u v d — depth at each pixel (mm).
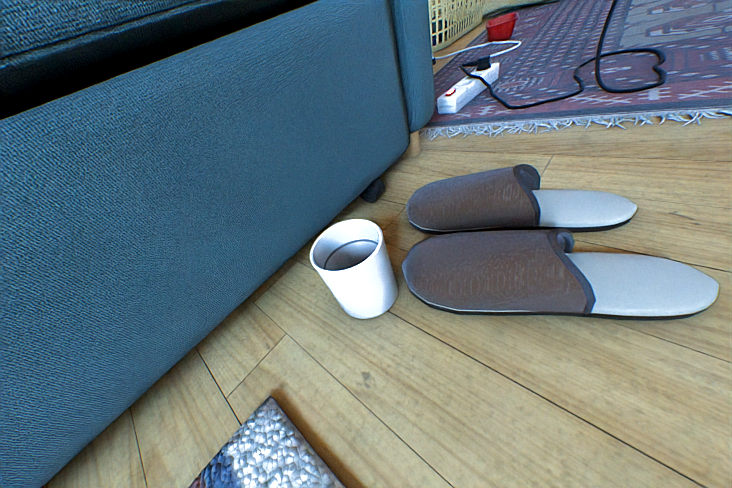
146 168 199
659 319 207
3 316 171
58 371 199
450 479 182
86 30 158
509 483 172
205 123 218
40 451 207
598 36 687
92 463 277
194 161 221
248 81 233
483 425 198
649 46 551
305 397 256
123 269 209
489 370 222
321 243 281
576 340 218
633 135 377
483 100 623
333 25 277
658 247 251
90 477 266
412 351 255
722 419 163
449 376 229
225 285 279
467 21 1280
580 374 201
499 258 230
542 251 214
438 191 345
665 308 200
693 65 447
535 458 177
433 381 230
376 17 314
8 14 135
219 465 228
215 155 232
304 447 218
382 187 444
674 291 206
